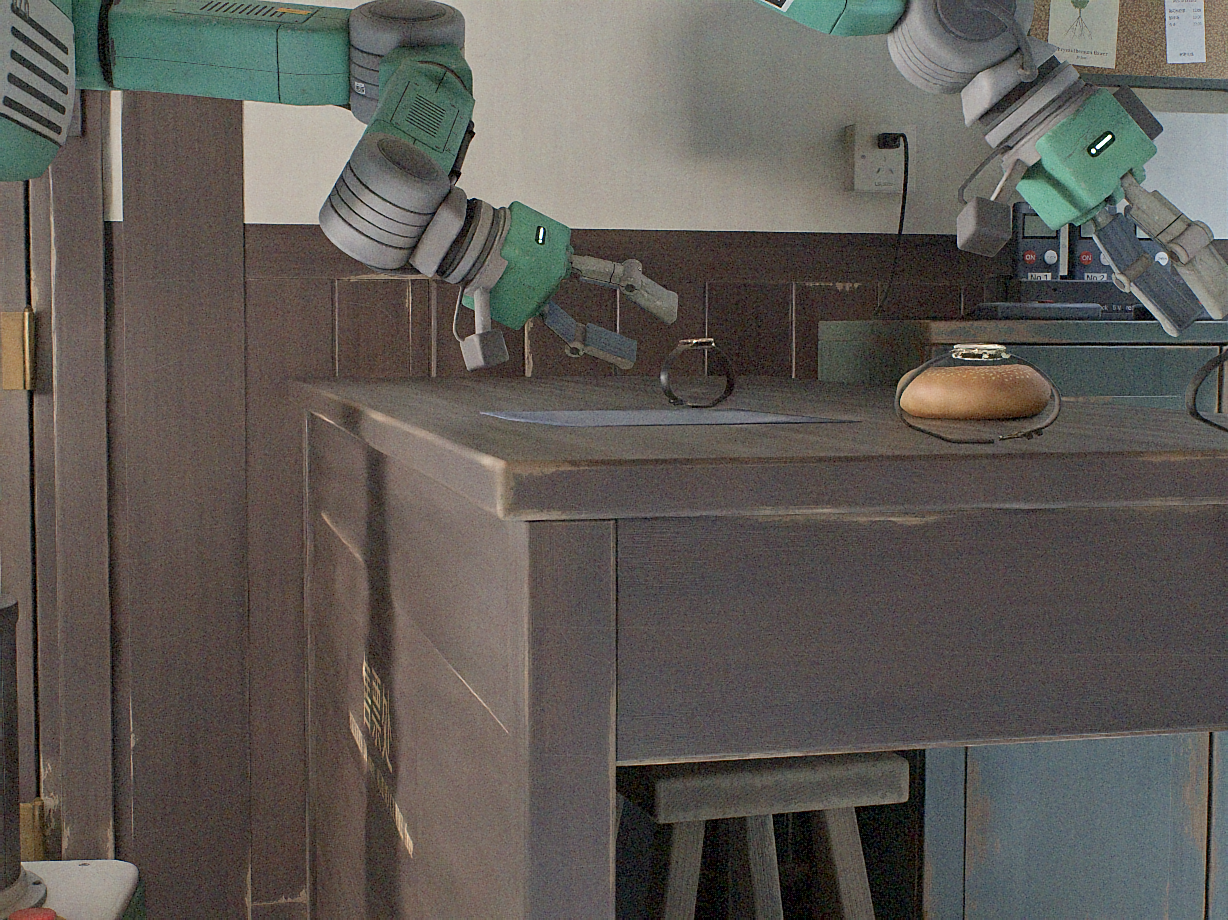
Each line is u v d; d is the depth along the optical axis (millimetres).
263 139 2176
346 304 2214
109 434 2157
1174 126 2467
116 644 2176
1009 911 2056
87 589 2149
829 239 2358
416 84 1424
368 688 1586
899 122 2371
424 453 1061
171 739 2195
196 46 1562
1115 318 2211
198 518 2185
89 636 2153
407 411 1311
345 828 1814
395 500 1364
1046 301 2060
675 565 873
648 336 2309
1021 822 2052
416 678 1287
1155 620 938
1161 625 939
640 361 2308
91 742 2162
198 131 2155
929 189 2387
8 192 2101
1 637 1345
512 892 891
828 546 892
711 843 2376
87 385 2133
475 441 969
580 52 2262
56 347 2122
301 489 2216
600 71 2270
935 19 1025
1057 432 1066
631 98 2282
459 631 1077
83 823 2166
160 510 2174
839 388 1834
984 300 2274
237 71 1567
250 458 2199
